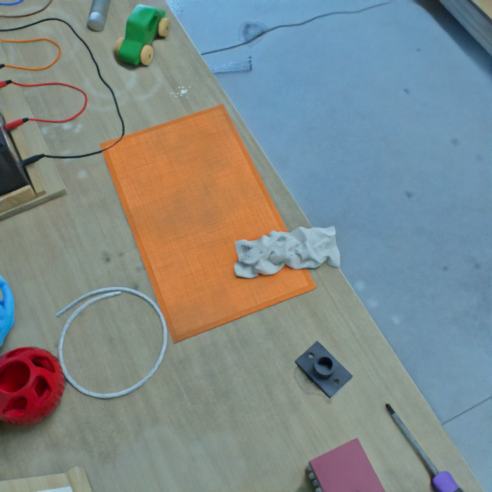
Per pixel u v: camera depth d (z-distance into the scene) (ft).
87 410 2.680
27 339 2.833
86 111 3.455
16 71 3.599
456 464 2.563
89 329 2.853
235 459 2.579
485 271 6.064
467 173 6.604
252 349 2.800
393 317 5.849
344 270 6.083
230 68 7.337
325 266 2.992
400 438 2.613
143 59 3.540
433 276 6.044
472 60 7.355
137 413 2.671
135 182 3.217
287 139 6.840
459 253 6.159
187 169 3.252
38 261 3.019
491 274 6.049
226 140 3.338
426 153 6.732
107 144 3.333
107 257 3.026
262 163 3.279
